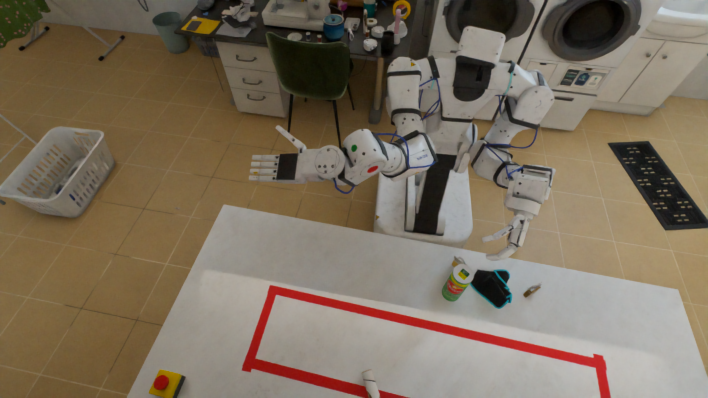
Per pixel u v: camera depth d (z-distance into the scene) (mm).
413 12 2443
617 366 1168
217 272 1351
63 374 1781
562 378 1147
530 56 2356
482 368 1163
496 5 2633
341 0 2465
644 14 2035
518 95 1175
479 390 1126
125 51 3388
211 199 2402
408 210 1823
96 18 3523
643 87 2684
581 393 1122
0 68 3226
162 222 2296
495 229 2278
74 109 2914
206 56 3348
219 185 2470
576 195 2436
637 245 2216
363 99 3003
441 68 1156
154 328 1912
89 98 2993
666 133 2787
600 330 1234
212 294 1302
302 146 957
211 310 1268
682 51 2429
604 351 1195
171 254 2166
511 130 1277
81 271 2099
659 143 2724
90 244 2202
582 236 2252
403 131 1133
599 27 2389
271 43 2096
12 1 1893
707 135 2776
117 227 2272
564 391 1125
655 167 2571
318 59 2069
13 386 1749
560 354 1189
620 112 2912
